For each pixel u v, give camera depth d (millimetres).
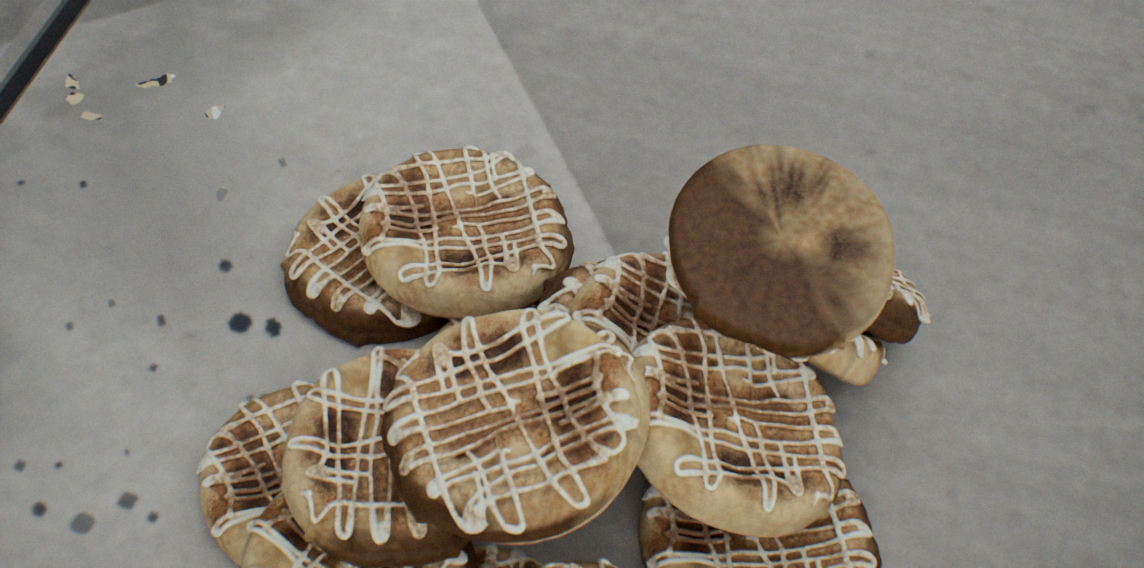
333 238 728
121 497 664
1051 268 732
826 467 616
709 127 788
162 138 788
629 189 764
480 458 570
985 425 681
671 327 630
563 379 583
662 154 777
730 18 834
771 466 612
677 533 634
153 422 688
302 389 677
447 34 830
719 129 787
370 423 627
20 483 670
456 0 845
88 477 672
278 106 800
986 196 758
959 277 729
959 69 809
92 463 676
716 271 624
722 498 596
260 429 665
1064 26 827
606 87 805
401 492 577
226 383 700
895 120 789
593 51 821
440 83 808
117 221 756
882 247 631
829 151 777
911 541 648
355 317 703
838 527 633
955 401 689
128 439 683
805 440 625
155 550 650
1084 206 754
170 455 678
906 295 664
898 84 804
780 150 656
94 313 724
